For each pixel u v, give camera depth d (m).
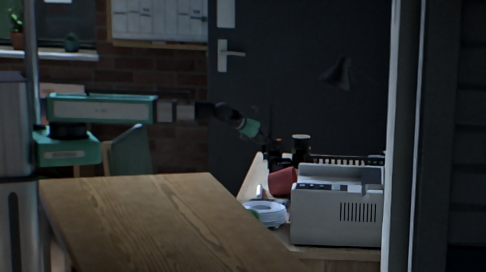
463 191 2.170
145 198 3.242
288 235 3.829
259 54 5.862
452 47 2.073
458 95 2.113
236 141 5.997
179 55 6.372
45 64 6.373
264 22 5.814
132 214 3.082
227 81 5.901
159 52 6.365
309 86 5.917
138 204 3.179
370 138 6.006
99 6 6.283
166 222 3.027
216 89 5.913
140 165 4.471
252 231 2.987
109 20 6.283
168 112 4.465
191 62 6.385
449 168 2.141
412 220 2.229
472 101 2.117
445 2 2.048
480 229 2.194
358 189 3.702
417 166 2.151
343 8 5.801
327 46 5.857
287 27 5.824
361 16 5.814
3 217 4.337
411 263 2.210
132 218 3.046
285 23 5.818
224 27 5.818
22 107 4.278
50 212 3.148
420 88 2.109
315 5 5.793
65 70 6.386
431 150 2.130
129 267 2.665
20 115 4.280
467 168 2.159
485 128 2.136
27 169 4.355
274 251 2.835
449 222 2.189
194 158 6.552
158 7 6.272
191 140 6.522
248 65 5.878
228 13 5.796
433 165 2.139
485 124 2.131
